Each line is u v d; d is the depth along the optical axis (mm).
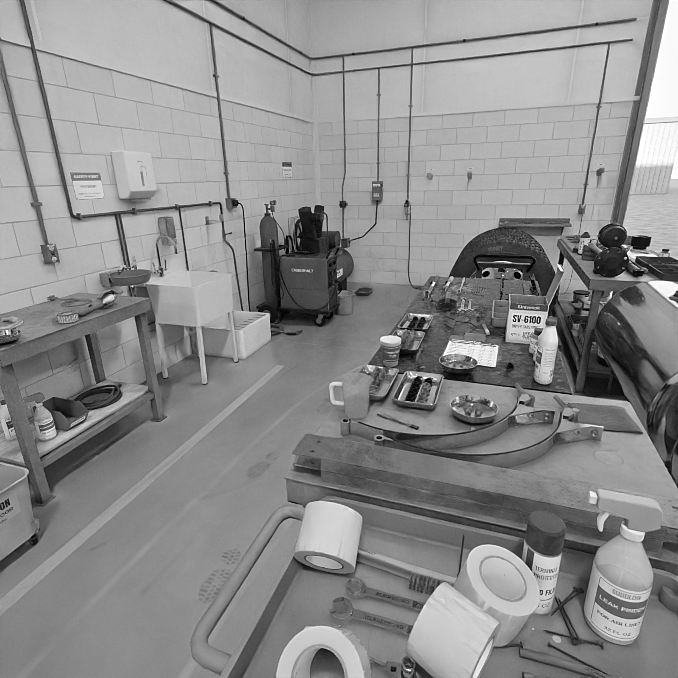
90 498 2458
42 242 2895
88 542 2160
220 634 1708
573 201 5931
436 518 1044
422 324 2254
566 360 4095
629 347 2384
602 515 769
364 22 6054
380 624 835
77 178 3087
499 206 6246
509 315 2002
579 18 5301
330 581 936
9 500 1962
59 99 2918
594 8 5228
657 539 897
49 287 2968
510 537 963
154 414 3222
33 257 2848
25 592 1908
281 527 2218
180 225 4122
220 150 4594
